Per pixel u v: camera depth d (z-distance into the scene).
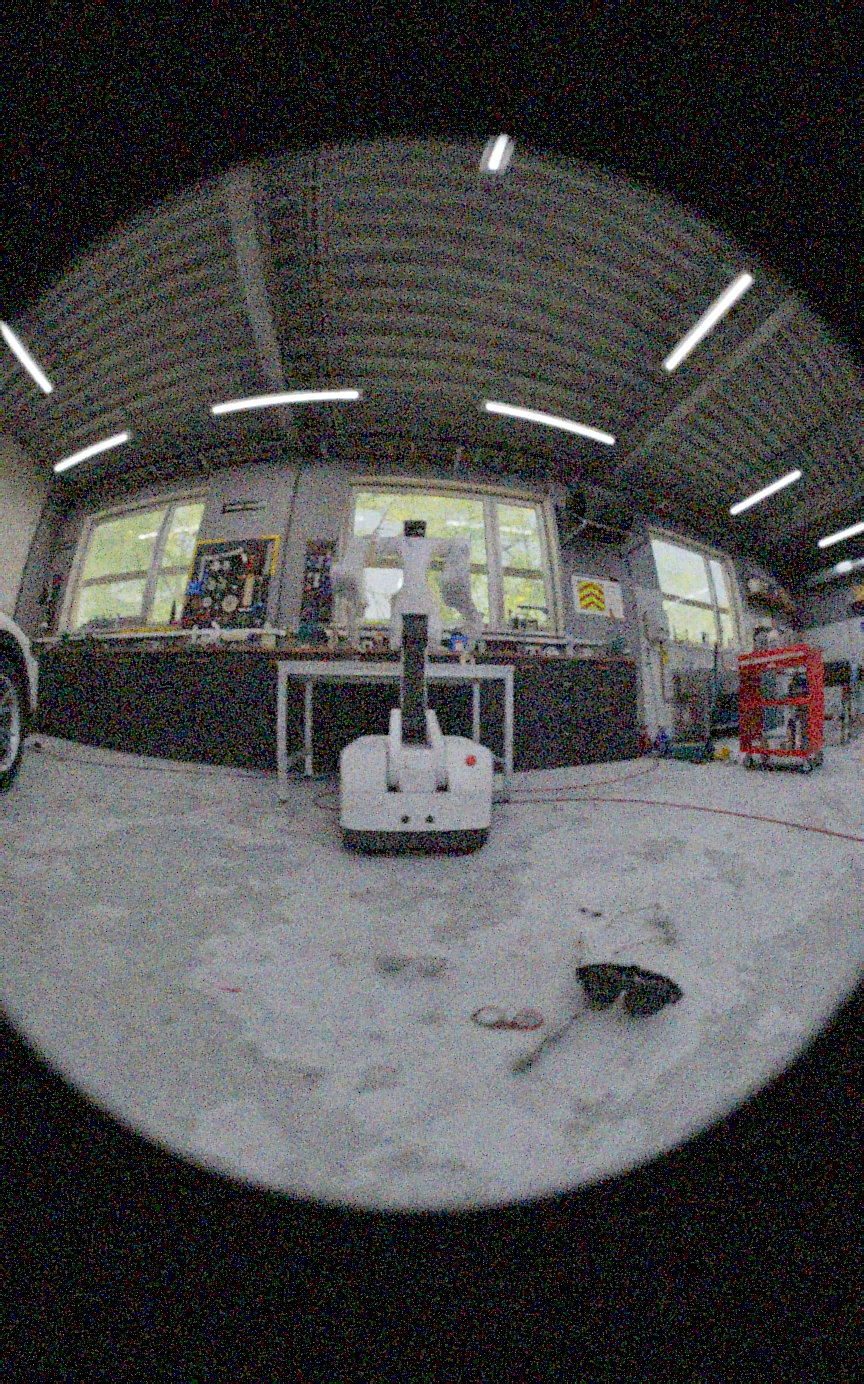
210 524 3.042
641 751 3.038
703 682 3.027
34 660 1.083
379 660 2.549
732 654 3.685
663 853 0.831
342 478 3.317
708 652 3.701
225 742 2.349
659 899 0.585
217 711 2.365
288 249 0.848
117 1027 0.128
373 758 1.108
